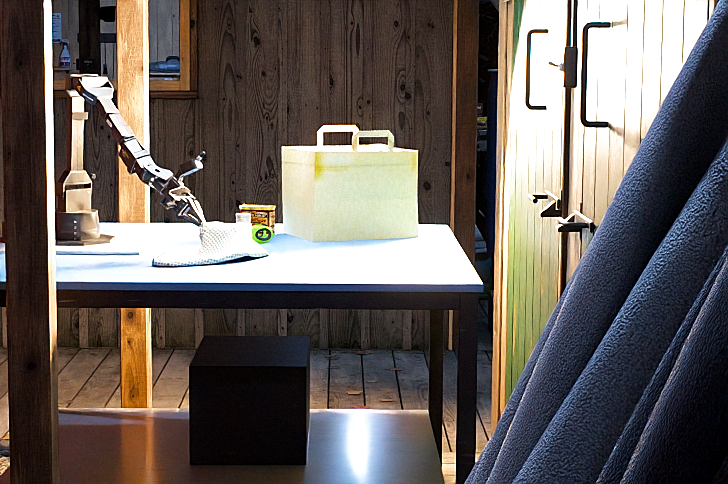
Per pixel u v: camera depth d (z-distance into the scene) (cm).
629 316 114.6
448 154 665.6
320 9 657.1
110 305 342.2
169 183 382.1
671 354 91.4
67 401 570.5
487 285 815.4
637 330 114.1
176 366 637.3
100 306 342.2
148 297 342.1
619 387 113.8
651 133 118.9
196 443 399.5
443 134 664.5
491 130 690.6
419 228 447.8
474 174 666.0
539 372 120.8
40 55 308.4
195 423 398.8
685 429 82.4
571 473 114.0
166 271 356.9
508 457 121.1
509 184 433.0
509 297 431.0
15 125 310.1
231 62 659.5
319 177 412.1
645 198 117.4
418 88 661.8
